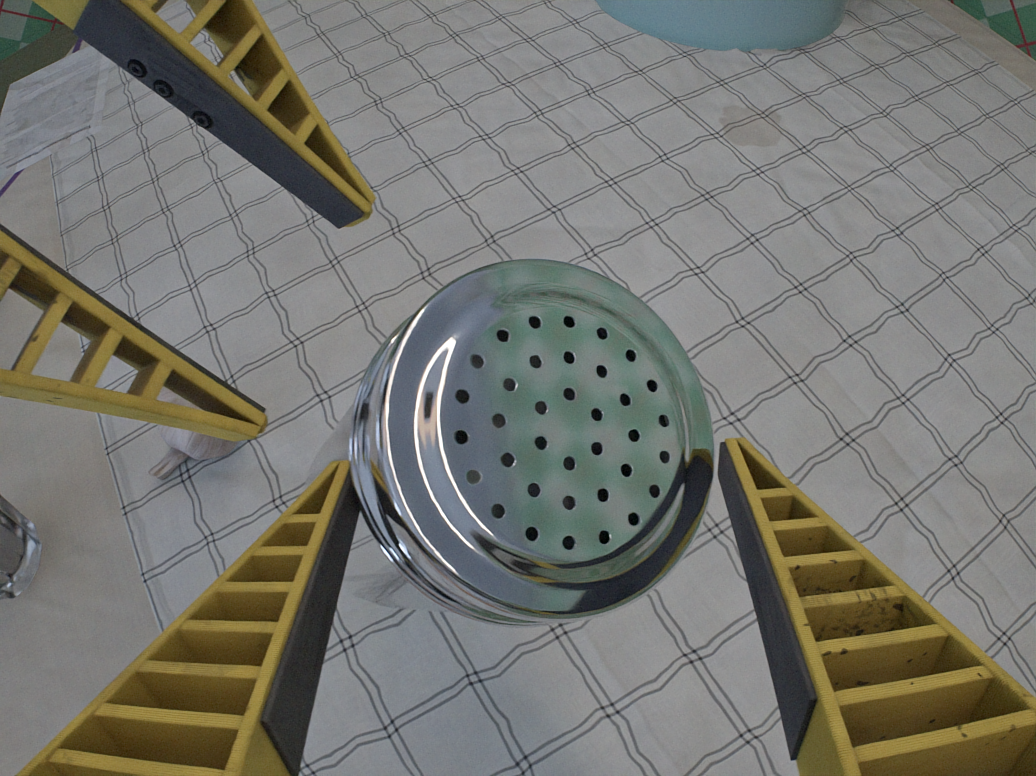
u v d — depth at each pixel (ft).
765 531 0.382
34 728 1.189
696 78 1.873
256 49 0.396
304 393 1.495
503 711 1.159
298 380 1.512
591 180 1.708
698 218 1.622
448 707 1.170
